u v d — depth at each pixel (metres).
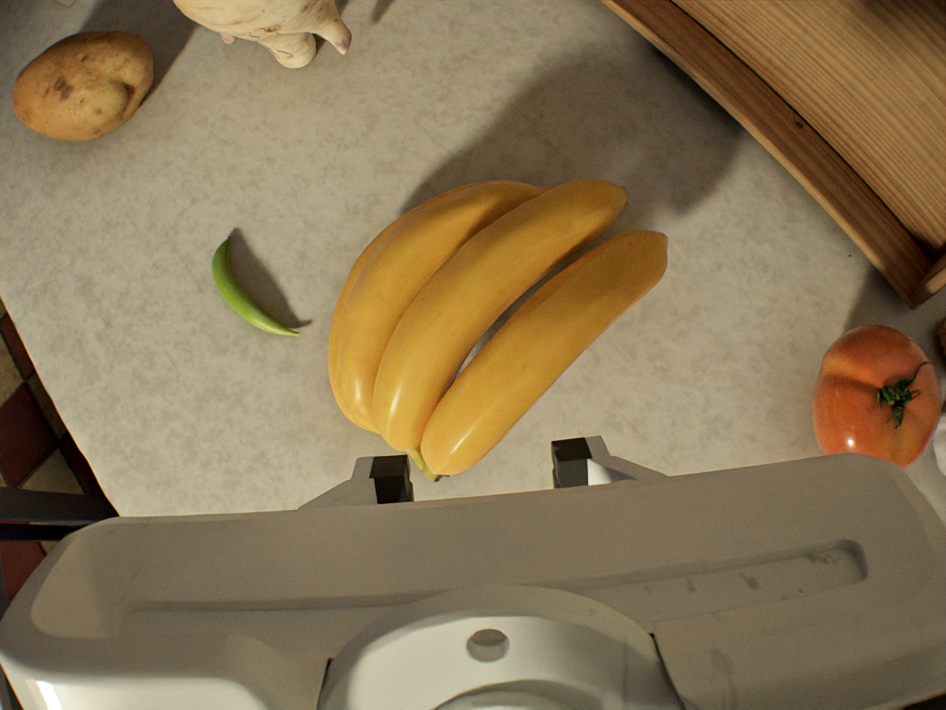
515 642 0.110
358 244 0.451
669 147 0.438
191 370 0.451
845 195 0.402
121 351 0.461
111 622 0.132
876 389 0.342
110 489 0.445
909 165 0.369
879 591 0.116
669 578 0.136
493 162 0.450
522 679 0.112
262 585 0.143
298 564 0.149
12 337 1.357
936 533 0.128
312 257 0.454
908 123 0.351
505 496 0.170
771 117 0.417
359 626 0.133
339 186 0.460
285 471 0.432
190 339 0.455
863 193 0.404
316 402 0.437
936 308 0.398
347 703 0.114
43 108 0.438
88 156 0.494
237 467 0.436
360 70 0.475
